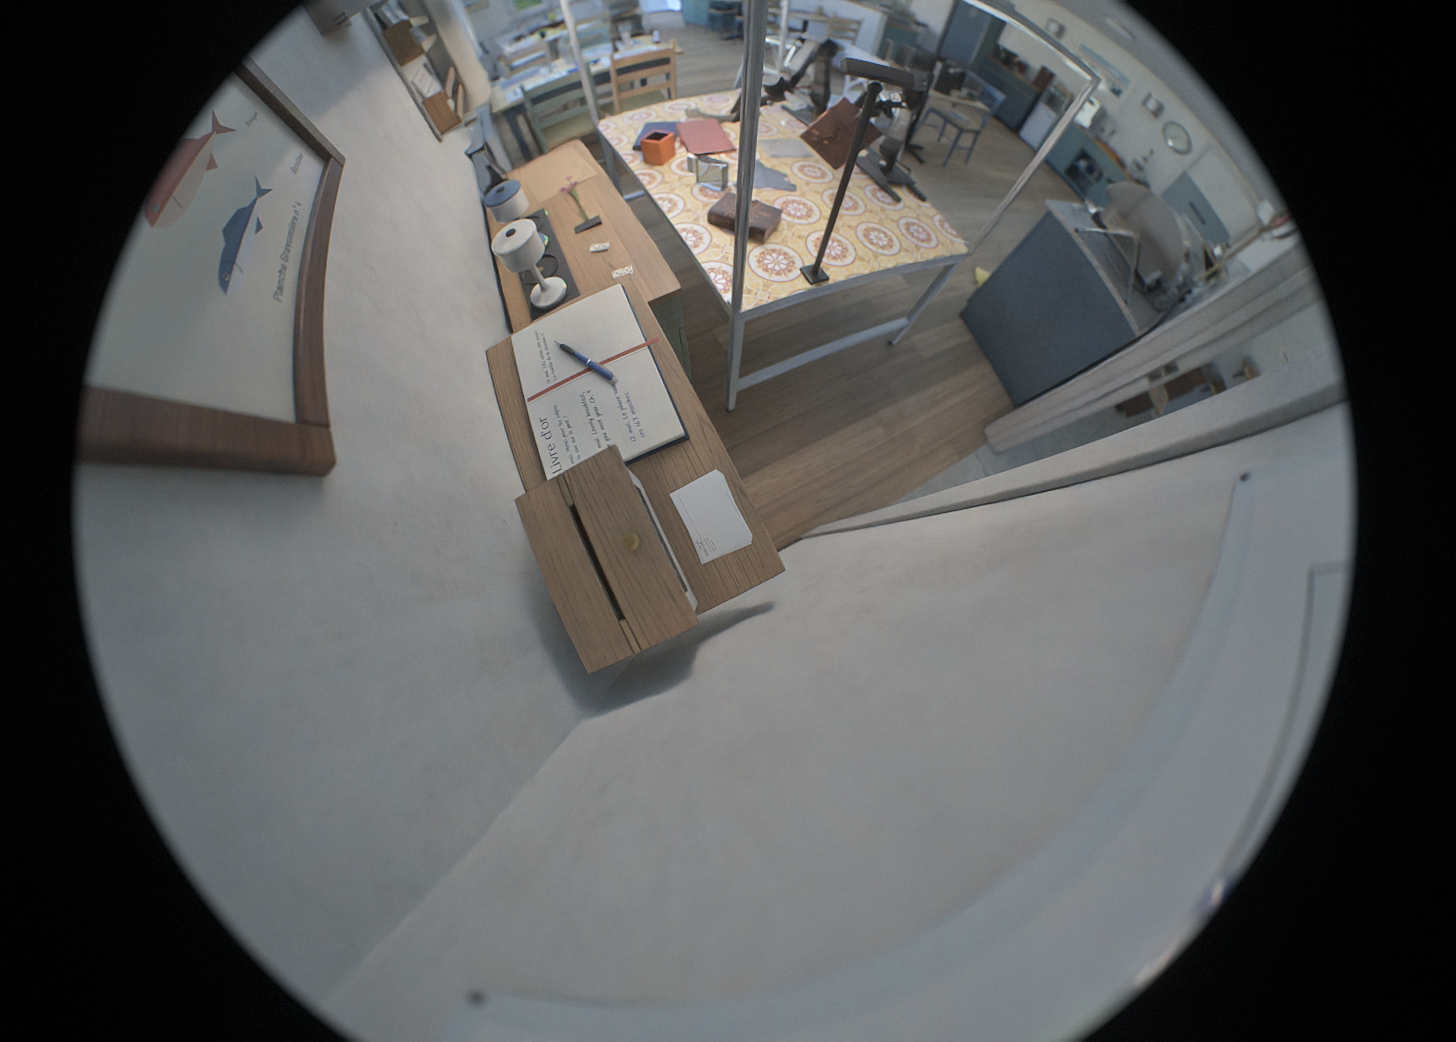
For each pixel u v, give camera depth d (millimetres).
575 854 118
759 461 1487
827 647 266
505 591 349
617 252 738
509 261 533
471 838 135
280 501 112
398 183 296
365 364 224
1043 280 974
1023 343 1271
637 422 506
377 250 251
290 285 114
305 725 79
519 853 122
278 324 107
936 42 1787
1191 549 64
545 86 876
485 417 470
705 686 313
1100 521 152
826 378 1533
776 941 51
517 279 735
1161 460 129
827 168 907
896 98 492
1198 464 87
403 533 228
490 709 234
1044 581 152
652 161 897
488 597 314
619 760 220
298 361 126
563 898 85
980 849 51
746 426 1506
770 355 1548
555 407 511
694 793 150
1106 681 67
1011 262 1081
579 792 186
